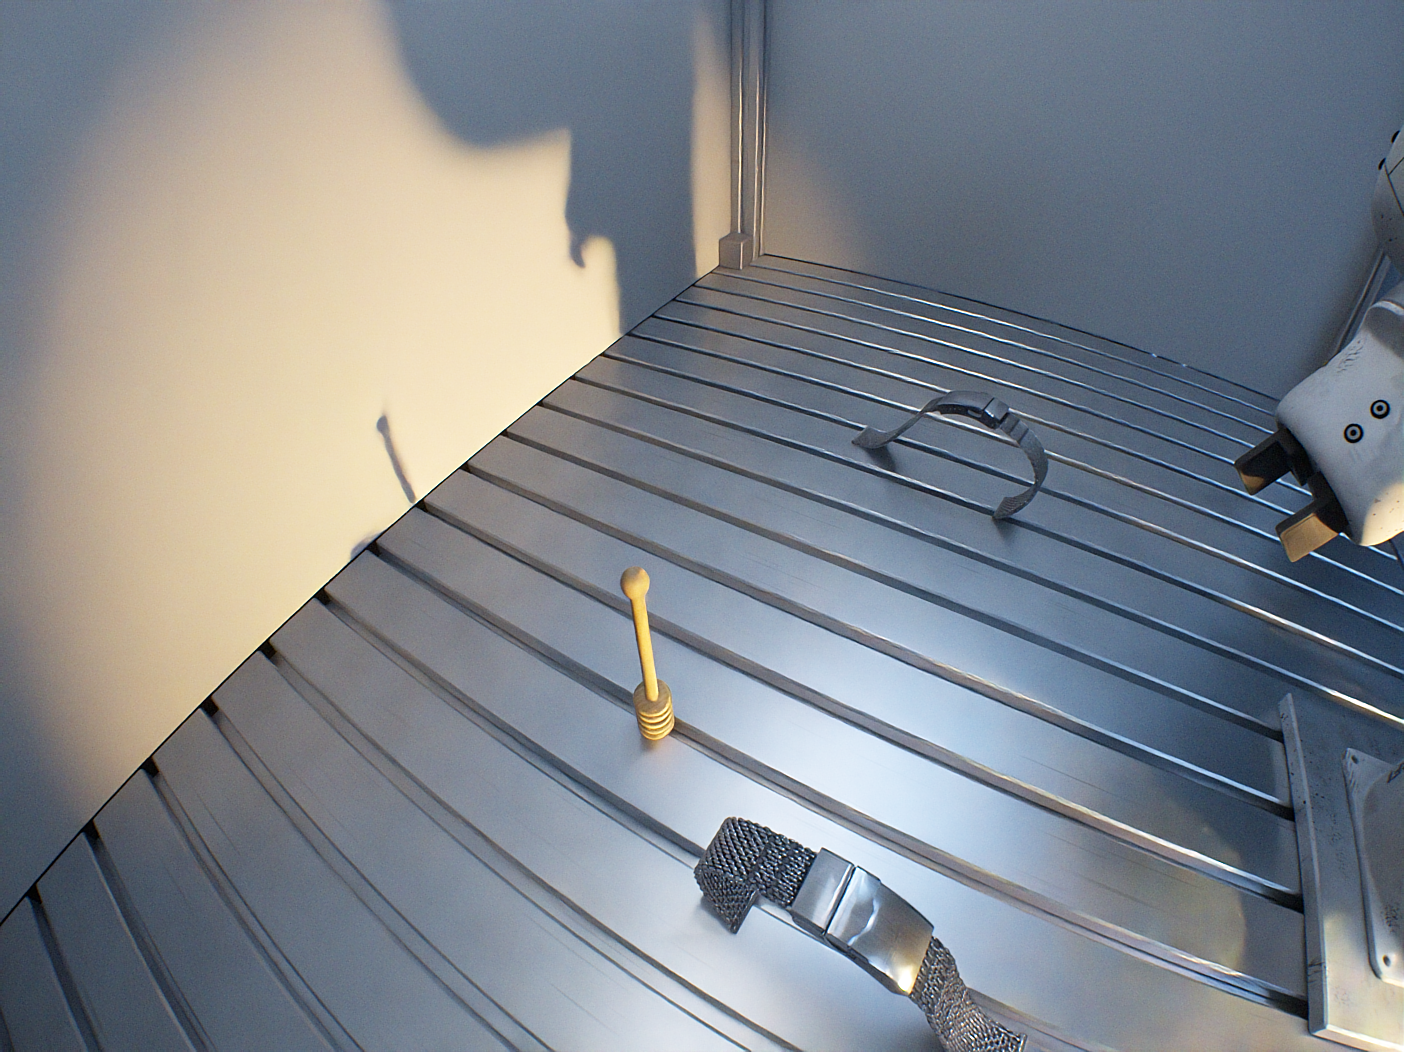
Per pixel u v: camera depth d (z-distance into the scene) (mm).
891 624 347
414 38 306
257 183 258
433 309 397
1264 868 221
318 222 298
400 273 362
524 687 322
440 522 421
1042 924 223
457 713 309
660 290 669
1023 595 359
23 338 177
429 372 412
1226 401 539
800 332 627
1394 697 273
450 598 385
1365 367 147
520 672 329
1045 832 252
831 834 261
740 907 235
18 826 205
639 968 232
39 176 163
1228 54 404
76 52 156
